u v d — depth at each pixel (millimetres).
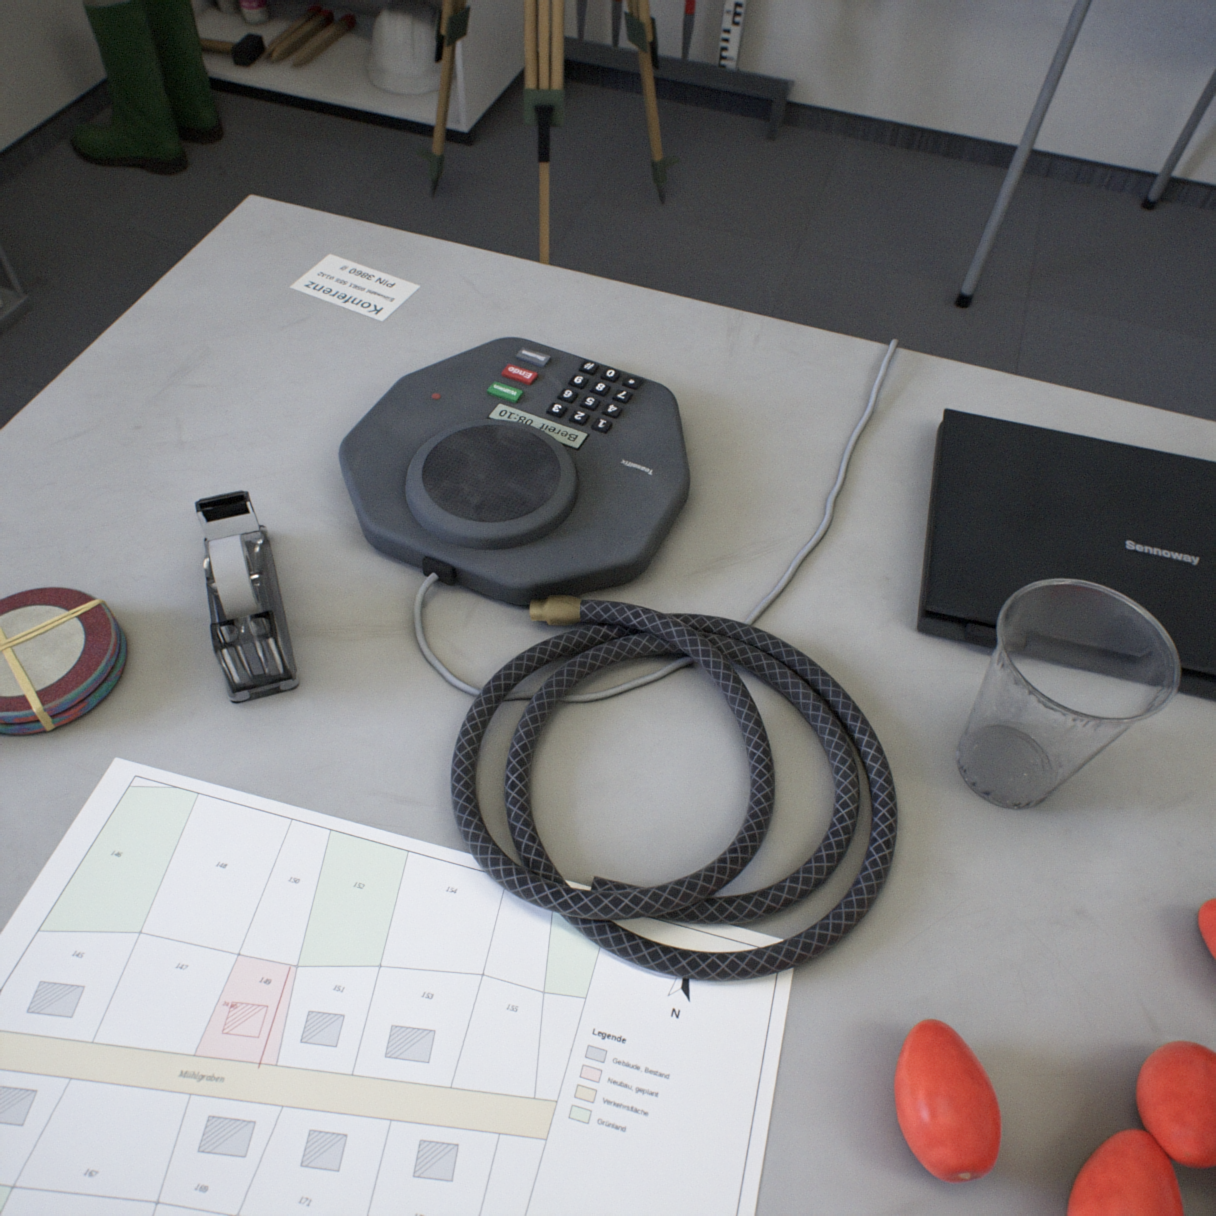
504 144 2542
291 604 711
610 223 2344
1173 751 663
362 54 2646
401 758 640
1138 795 642
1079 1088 534
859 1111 524
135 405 830
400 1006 548
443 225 2316
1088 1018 557
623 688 673
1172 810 636
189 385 847
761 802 612
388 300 926
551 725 659
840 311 2170
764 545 760
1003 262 2303
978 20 2338
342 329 899
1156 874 610
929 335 2130
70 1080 520
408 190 2399
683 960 553
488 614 712
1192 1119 477
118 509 760
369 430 778
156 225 2276
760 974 555
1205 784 648
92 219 2282
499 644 697
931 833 621
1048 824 628
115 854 595
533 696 653
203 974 555
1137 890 603
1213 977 573
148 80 2235
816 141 2605
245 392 844
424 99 2513
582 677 666
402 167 2460
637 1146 510
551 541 715
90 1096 516
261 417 826
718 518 775
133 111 2293
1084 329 2161
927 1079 494
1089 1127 523
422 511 714
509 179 2444
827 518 772
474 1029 542
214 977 554
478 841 587
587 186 2437
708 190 2445
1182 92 2310
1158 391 2044
